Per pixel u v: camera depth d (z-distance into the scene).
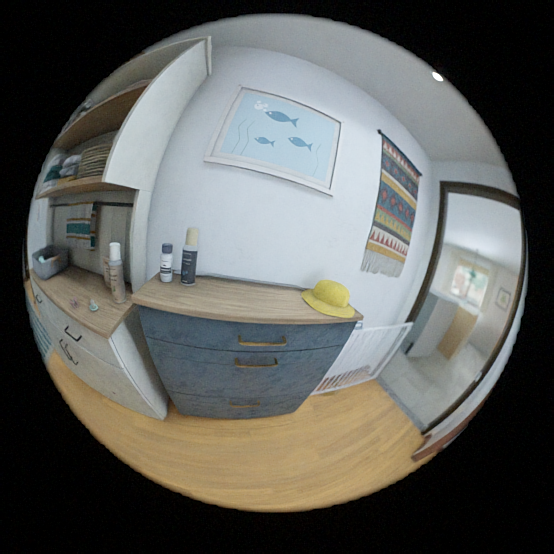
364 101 0.498
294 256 0.679
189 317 0.369
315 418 0.741
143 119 0.187
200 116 0.395
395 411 0.658
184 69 0.144
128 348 0.335
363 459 0.271
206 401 0.505
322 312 0.506
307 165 0.566
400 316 1.128
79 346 0.181
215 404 0.523
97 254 0.401
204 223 0.546
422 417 0.427
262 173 0.544
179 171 0.457
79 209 0.258
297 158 0.548
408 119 0.499
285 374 0.537
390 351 1.096
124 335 0.326
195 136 0.425
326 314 0.498
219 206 0.543
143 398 0.322
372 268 0.813
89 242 0.328
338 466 0.272
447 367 0.982
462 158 0.379
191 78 0.221
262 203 0.580
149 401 0.358
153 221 0.484
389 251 0.821
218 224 0.562
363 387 1.044
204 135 0.434
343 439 0.516
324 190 0.605
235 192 0.542
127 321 0.360
